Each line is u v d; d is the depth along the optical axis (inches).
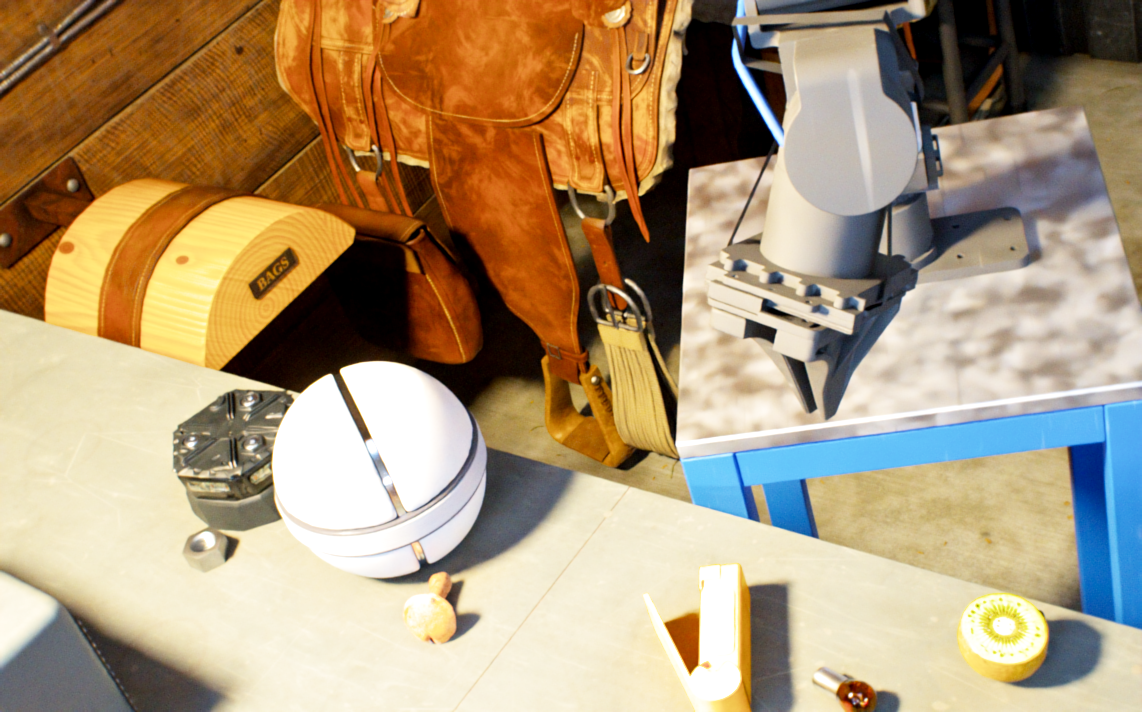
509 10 89.27
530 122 89.76
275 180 105.60
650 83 85.20
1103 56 127.57
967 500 97.12
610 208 89.76
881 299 33.17
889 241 31.82
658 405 97.16
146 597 50.90
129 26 94.25
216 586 50.51
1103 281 49.30
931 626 42.73
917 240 50.74
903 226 50.21
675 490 103.69
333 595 48.97
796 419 47.98
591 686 43.96
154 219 83.70
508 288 100.12
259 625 48.76
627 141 86.79
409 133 96.45
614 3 84.76
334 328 112.61
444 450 46.51
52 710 42.90
